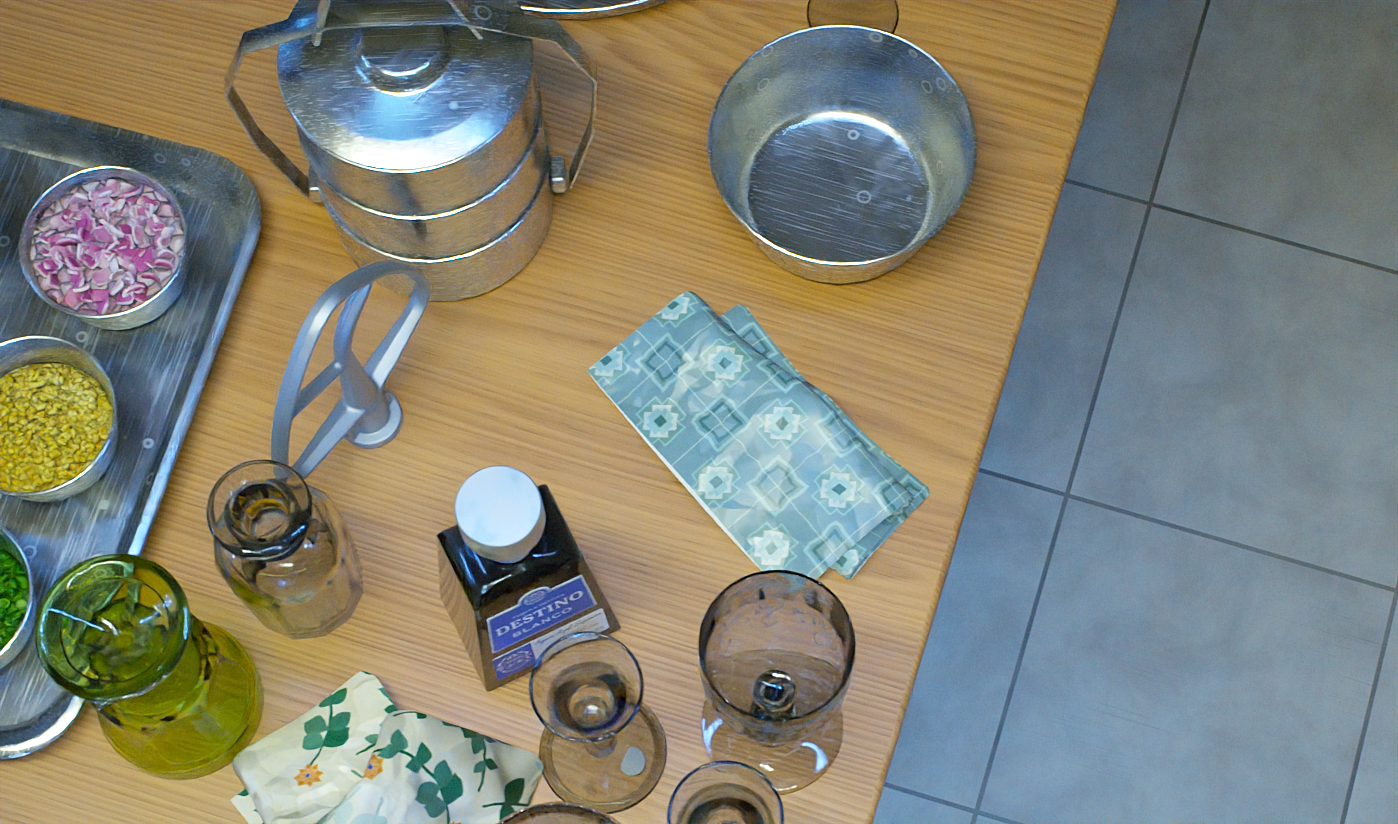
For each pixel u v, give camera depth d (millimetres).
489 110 1129
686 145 1308
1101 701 1986
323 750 1180
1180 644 2002
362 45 1124
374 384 1221
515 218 1223
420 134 1123
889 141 1308
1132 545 2029
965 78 1322
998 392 1266
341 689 1200
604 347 1271
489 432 1255
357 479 1246
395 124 1124
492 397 1261
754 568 1233
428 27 1127
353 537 1236
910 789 1962
